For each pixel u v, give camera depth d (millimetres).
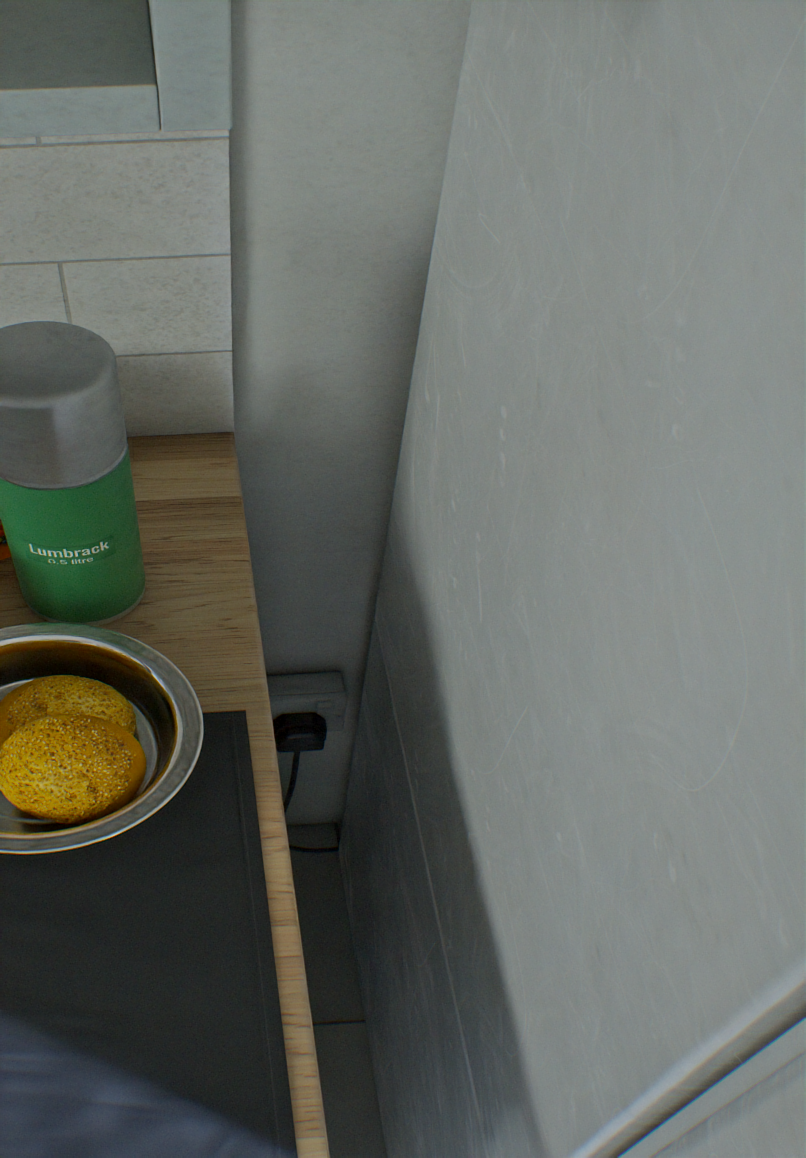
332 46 743
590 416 532
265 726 851
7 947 759
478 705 786
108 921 768
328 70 756
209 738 845
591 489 539
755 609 396
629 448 490
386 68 758
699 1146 492
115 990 743
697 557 436
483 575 743
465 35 743
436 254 793
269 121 783
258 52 743
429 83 768
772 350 370
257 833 802
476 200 686
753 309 380
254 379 980
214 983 745
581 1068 639
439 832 954
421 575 933
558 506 587
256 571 1209
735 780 423
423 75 763
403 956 1192
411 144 804
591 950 601
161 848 797
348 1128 1512
